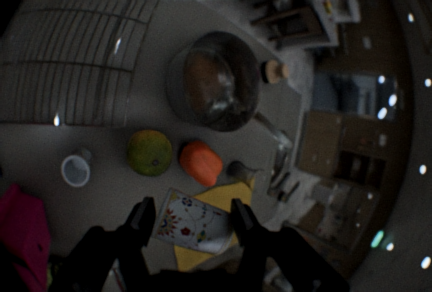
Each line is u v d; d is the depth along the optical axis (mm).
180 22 231
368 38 2032
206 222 96
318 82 3616
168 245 309
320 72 3098
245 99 329
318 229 4878
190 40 258
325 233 4859
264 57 426
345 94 6671
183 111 233
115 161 209
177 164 299
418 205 818
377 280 828
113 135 201
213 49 288
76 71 133
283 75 386
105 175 198
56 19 65
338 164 2772
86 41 128
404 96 1624
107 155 198
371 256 1598
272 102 498
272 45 1872
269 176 585
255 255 57
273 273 1435
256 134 466
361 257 1932
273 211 960
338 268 2263
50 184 118
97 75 161
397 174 1753
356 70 2420
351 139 2582
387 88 3531
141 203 92
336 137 2501
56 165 129
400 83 1658
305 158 2968
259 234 77
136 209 89
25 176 74
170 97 238
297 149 3155
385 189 1922
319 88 3746
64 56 108
